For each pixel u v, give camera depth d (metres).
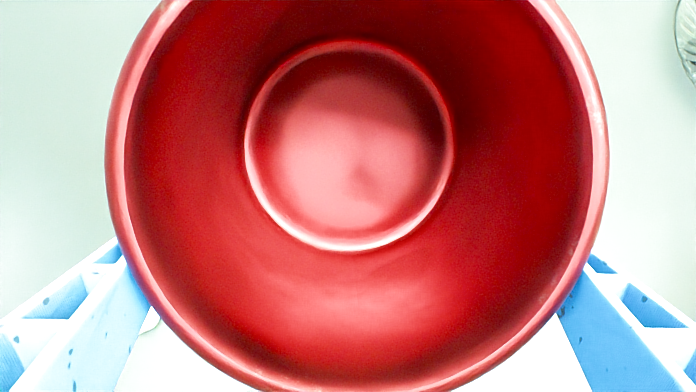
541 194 0.097
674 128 0.258
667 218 0.242
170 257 0.087
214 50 0.093
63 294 0.078
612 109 0.256
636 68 0.265
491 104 0.118
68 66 0.229
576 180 0.085
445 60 0.130
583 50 0.078
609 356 0.078
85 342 0.070
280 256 0.140
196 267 0.094
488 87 0.114
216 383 0.199
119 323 0.081
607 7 0.275
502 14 0.082
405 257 0.148
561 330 0.221
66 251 0.207
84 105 0.225
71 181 0.215
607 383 0.079
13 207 0.209
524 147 0.104
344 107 0.152
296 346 0.097
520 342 0.087
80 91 0.227
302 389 0.087
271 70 0.149
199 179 0.111
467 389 0.209
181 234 0.094
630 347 0.073
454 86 0.141
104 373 0.076
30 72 0.227
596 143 0.081
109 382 0.078
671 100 0.262
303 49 0.149
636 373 0.071
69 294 0.079
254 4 0.088
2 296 0.199
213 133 0.122
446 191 0.160
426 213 0.162
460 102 0.144
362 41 0.150
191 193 0.104
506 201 0.113
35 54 0.229
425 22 0.111
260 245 0.136
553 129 0.090
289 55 0.149
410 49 0.146
